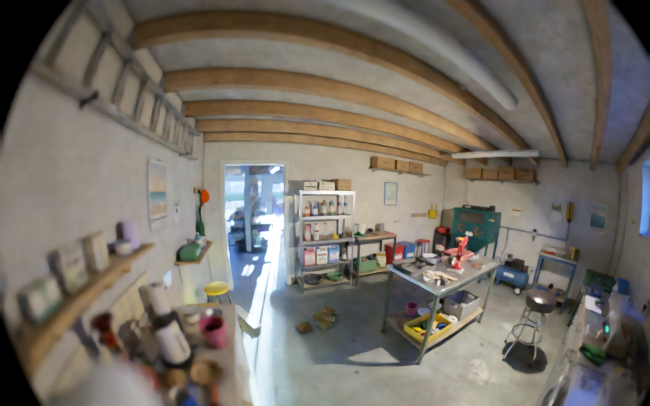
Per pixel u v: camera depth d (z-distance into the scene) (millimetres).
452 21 554
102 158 438
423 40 575
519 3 240
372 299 3008
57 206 187
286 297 2971
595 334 424
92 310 322
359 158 3602
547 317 1141
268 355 1727
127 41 283
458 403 1065
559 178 2117
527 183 2759
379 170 3825
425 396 1225
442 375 1431
